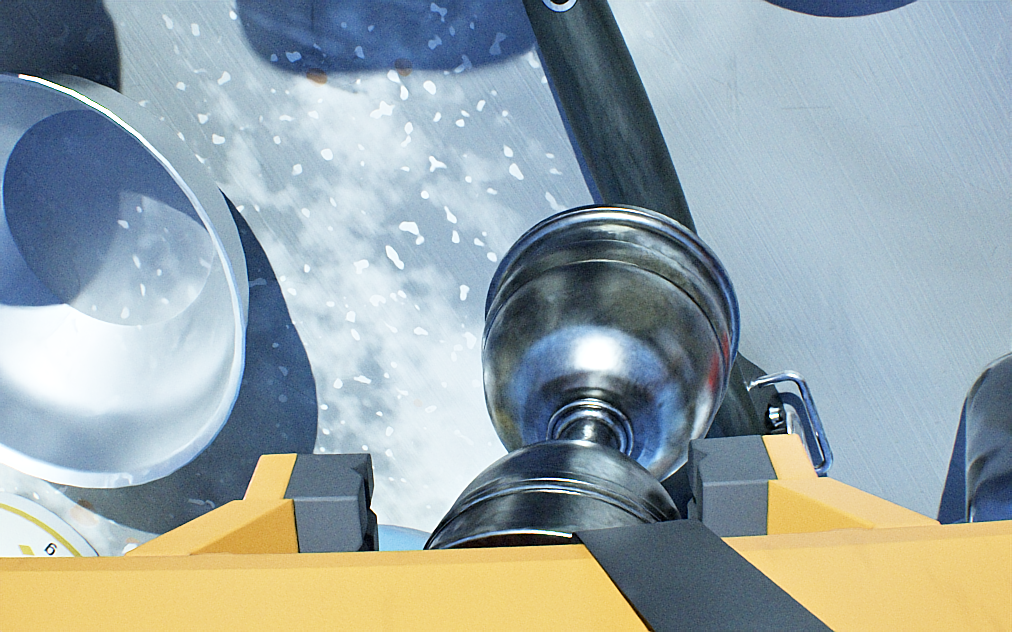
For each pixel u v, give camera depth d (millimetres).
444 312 488
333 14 445
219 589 142
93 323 523
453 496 525
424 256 479
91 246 508
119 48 470
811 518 175
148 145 419
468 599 138
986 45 398
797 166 432
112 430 506
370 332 499
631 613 134
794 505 177
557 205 458
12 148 496
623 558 139
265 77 462
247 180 482
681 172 442
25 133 492
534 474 186
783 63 417
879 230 435
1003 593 133
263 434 533
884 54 408
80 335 522
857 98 416
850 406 466
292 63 457
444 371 499
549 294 233
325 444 528
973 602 132
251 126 472
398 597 139
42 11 470
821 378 464
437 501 528
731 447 192
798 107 422
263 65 460
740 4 412
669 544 143
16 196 506
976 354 446
